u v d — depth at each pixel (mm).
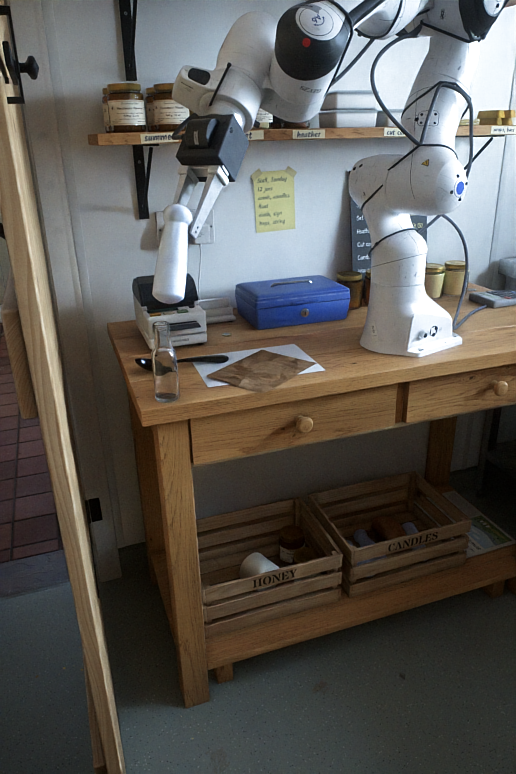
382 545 1474
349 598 1504
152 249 1445
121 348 1290
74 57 1241
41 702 1378
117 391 1552
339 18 810
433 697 1367
